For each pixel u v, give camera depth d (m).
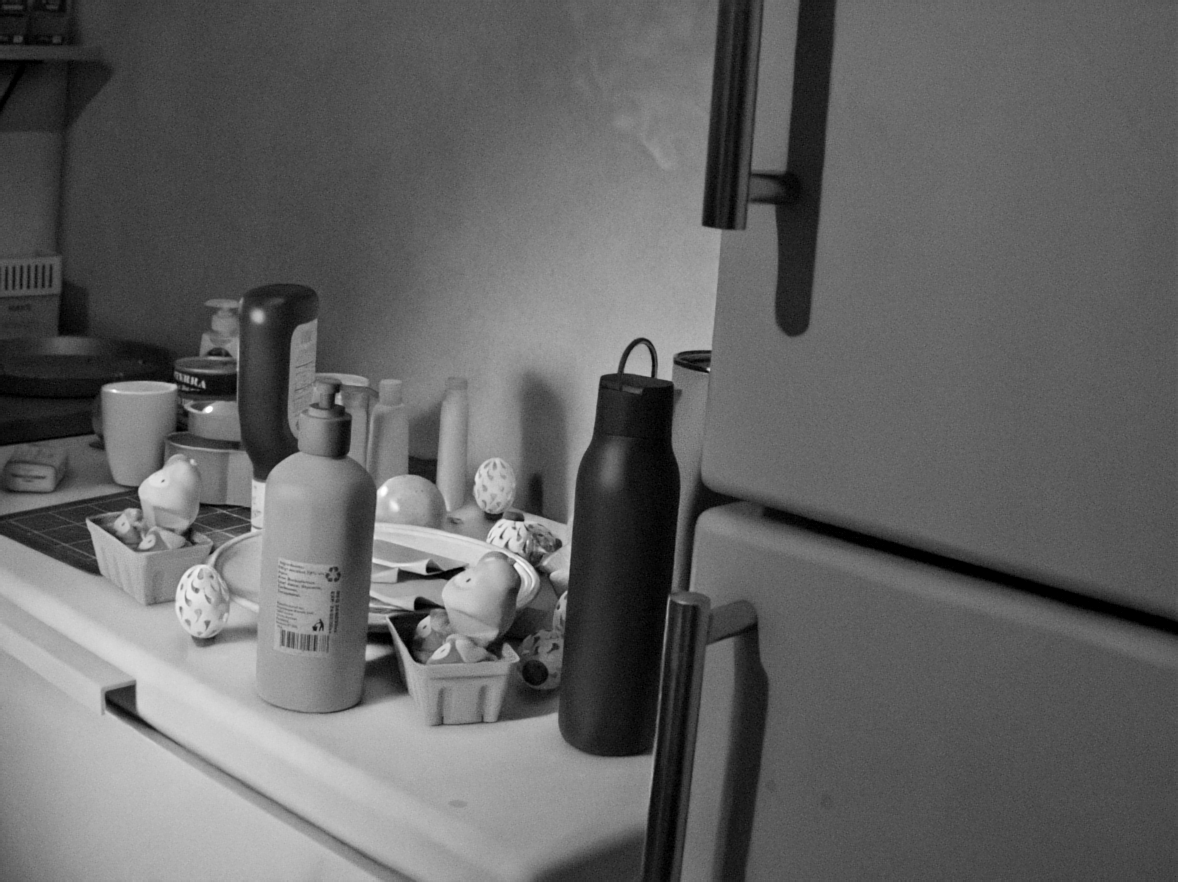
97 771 1.274
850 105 0.776
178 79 2.303
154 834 1.222
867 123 0.771
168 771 1.192
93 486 1.659
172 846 1.205
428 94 1.938
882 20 0.757
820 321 0.804
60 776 1.324
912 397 0.772
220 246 2.265
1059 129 0.701
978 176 0.733
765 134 0.813
